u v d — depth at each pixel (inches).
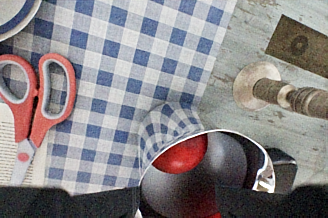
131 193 3.65
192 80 8.50
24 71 6.92
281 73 9.13
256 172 5.83
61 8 6.87
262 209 2.21
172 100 8.64
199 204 7.20
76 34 7.20
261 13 8.10
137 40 7.62
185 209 7.03
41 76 7.05
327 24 8.74
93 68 7.67
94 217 2.34
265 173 5.57
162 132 5.91
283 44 8.68
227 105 9.19
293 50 8.84
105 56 7.61
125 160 9.20
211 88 8.79
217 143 8.37
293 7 8.24
